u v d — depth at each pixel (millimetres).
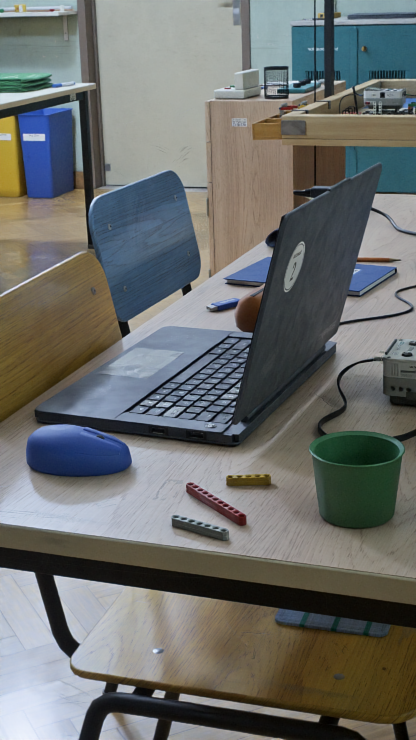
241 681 1260
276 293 1116
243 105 3940
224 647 1325
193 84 6740
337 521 980
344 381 1330
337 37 5723
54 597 1337
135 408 1228
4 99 4681
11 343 1302
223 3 6545
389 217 2132
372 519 974
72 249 5451
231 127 3976
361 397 1279
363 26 5667
